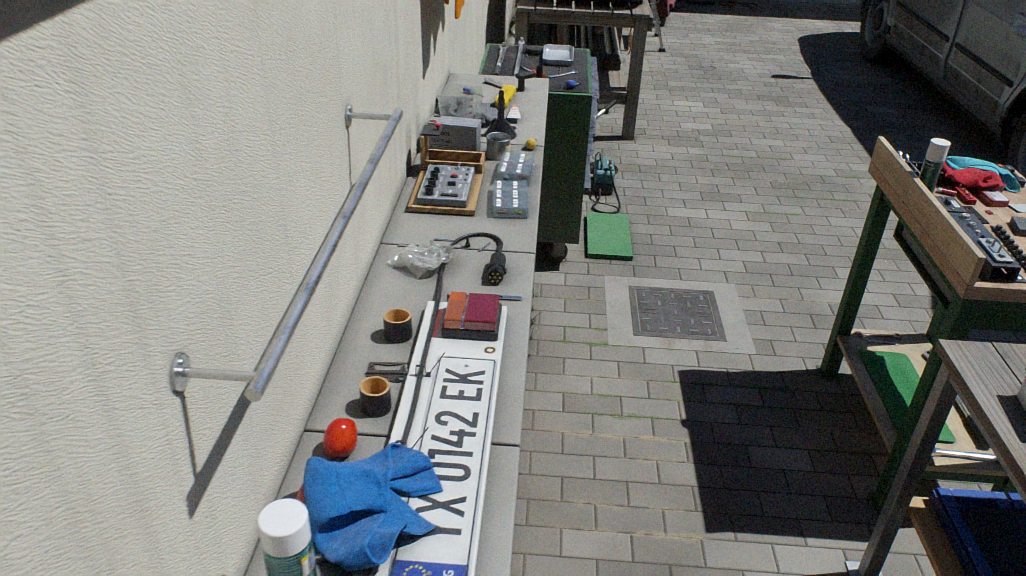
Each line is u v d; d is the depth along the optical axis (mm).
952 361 1752
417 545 1171
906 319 3282
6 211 595
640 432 2662
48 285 651
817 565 2236
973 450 2371
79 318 698
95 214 713
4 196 592
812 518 2378
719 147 4740
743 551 2267
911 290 3472
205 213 944
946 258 2054
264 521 995
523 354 1603
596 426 2679
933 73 5190
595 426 2679
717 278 3499
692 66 6048
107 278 739
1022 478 1476
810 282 3498
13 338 612
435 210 2085
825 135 4961
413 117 2327
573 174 3271
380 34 1820
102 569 764
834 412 2780
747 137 4888
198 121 909
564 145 3206
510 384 1524
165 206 843
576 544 2267
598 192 4144
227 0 967
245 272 1084
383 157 1941
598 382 2873
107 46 715
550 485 2451
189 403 933
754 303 3342
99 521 753
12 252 605
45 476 664
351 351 1592
